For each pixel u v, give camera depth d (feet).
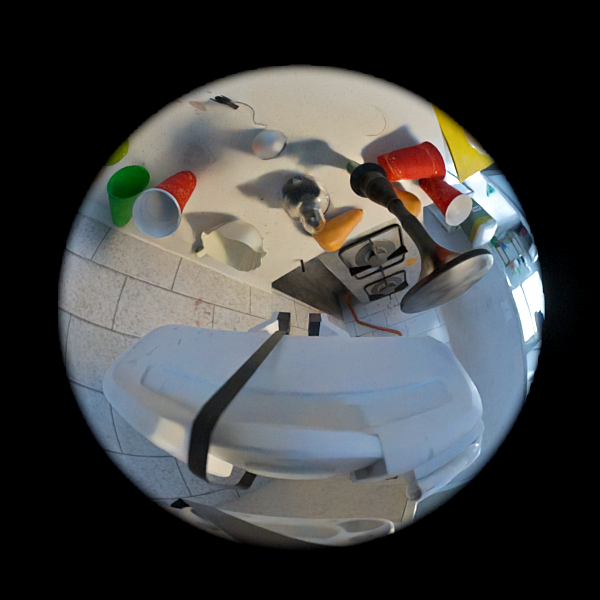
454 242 1.978
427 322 2.167
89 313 0.244
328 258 1.557
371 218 0.975
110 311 0.376
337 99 0.217
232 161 0.504
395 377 0.178
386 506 0.224
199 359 0.195
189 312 0.824
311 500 0.442
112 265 0.401
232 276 1.200
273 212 0.876
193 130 0.251
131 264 0.523
